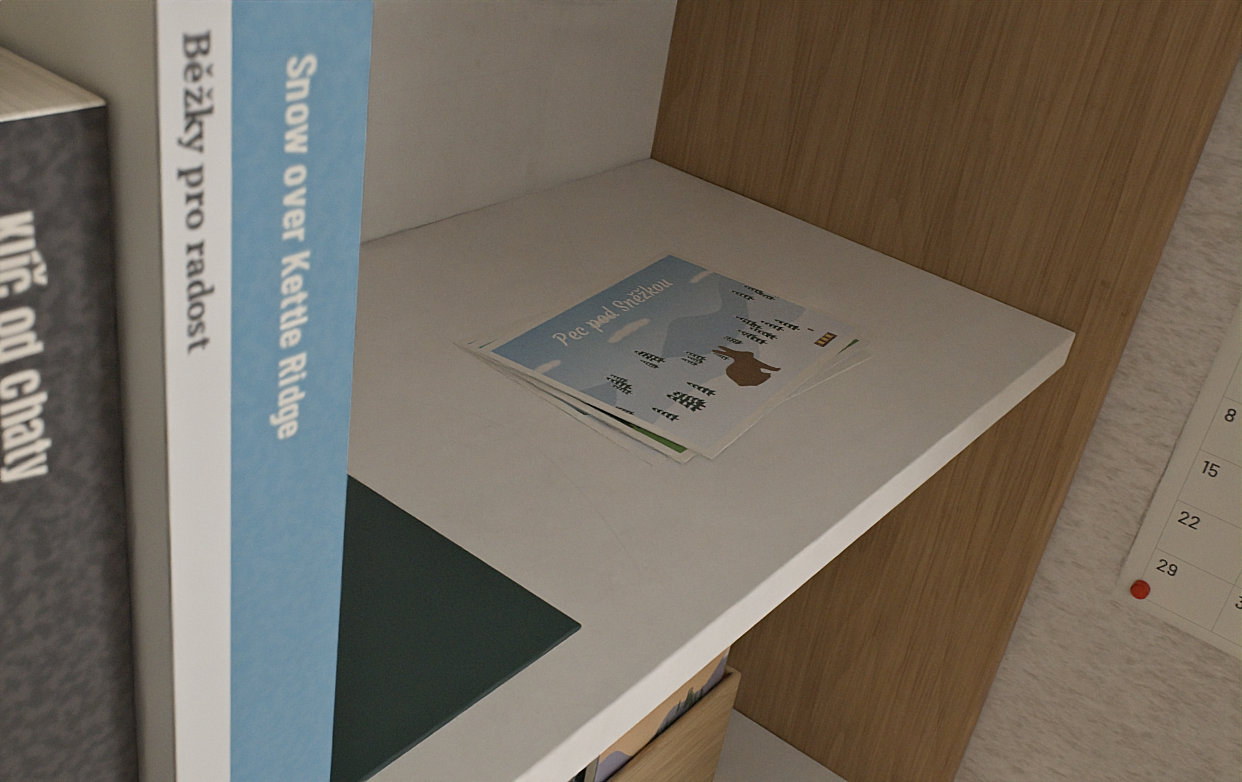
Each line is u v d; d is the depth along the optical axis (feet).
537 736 1.072
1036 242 1.994
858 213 2.164
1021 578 2.198
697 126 2.304
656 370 1.644
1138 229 1.894
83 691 0.680
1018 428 2.112
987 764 2.478
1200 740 2.193
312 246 0.659
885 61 2.049
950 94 2.002
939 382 1.769
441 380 1.553
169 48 0.528
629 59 2.203
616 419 1.529
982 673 2.308
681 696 2.082
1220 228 1.912
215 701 0.730
